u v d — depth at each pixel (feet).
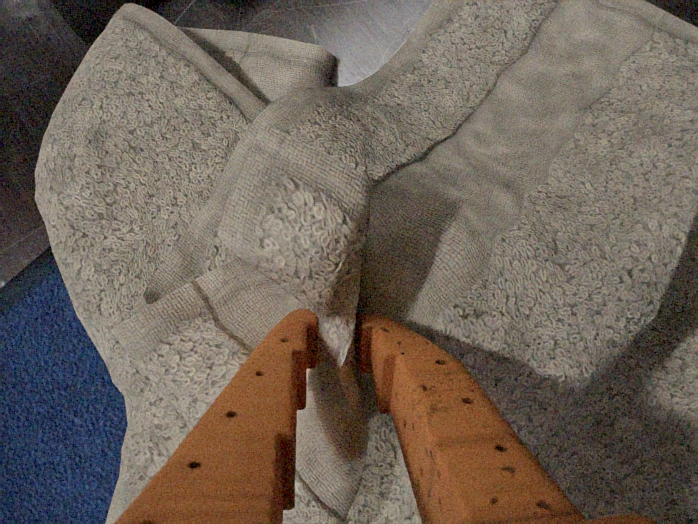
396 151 0.429
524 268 0.378
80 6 0.584
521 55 0.541
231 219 0.307
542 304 0.373
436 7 0.559
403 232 0.369
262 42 0.561
